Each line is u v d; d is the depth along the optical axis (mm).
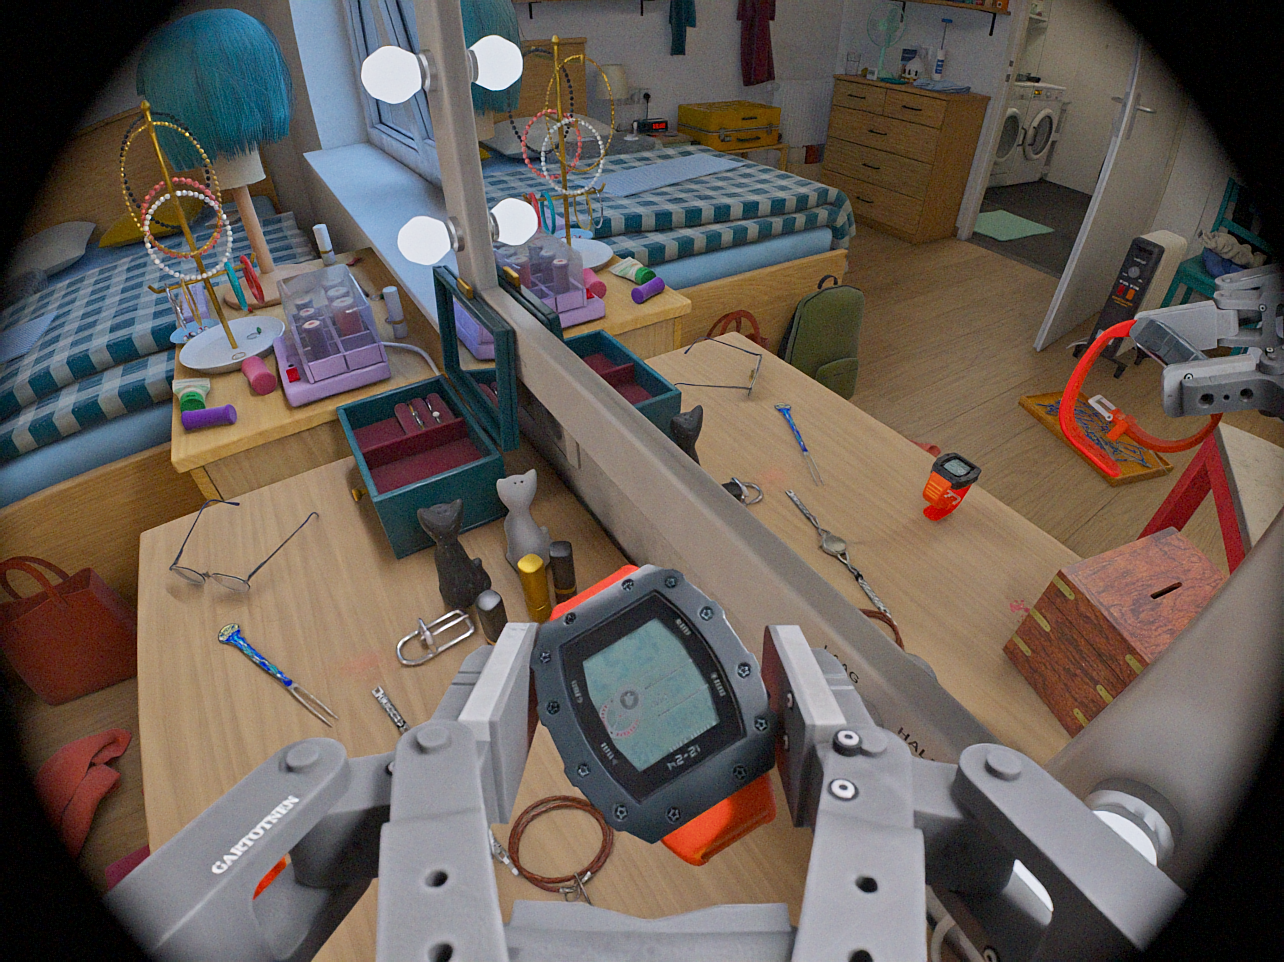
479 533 621
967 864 78
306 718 462
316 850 79
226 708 465
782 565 311
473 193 519
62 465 1108
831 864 60
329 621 535
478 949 50
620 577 131
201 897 57
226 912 60
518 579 574
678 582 123
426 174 1251
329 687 484
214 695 473
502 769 97
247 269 757
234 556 593
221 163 813
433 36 434
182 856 62
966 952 343
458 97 464
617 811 104
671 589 122
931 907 362
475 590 539
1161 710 149
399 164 1397
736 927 60
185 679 483
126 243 2005
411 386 686
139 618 530
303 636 522
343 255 1110
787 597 301
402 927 52
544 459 716
